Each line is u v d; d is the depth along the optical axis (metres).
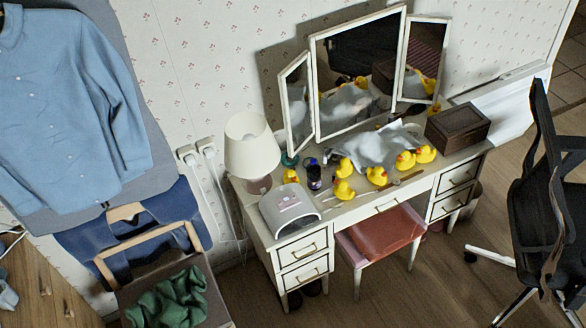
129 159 1.542
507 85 2.465
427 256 2.563
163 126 1.758
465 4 2.035
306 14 1.703
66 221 1.696
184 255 2.356
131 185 1.718
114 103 1.399
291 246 1.893
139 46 1.502
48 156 1.408
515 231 1.947
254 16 1.614
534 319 2.299
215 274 2.580
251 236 2.288
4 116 1.259
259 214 1.908
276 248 1.853
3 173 1.363
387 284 2.474
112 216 1.842
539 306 2.339
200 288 1.967
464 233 2.639
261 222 1.882
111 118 1.431
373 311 2.385
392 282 2.480
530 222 1.911
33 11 1.127
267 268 2.171
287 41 1.747
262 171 1.797
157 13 1.455
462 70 2.343
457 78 2.370
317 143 2.141
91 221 1.788
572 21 3.852
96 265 2.010
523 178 2.045
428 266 2.524
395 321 2.343
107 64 1.307
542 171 1.968
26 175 1.401
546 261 1.717
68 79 1.287
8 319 1.526
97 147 1.453
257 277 2.557
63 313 1.853
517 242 1.912
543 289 1.861
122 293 2.053
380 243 2.107
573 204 2.002
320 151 2.107
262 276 2.558
